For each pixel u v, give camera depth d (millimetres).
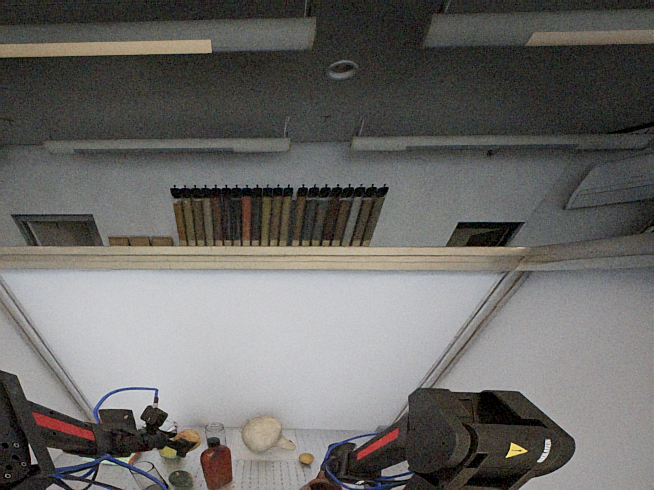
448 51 1341
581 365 403
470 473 178
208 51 1139
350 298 563
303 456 742
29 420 195
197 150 2034
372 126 2001
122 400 860
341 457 436
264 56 1378
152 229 2777
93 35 1106
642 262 321
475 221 2623
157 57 1387
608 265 353
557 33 1066
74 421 285
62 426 264
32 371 684
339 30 1232
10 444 181
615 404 362
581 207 2309
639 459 337
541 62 1406
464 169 2331
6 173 2464
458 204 2523
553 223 2497
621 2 1101
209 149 2025
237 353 691
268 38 1098
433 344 645
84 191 2548
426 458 197
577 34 1066
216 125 1999
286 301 574
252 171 2391
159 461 773
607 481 366
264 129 2049
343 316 596
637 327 346
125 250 484
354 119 1915
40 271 545
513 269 482
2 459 174
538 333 468
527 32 1065
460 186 2421
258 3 1113
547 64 1419
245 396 821
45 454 206
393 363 696
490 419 220
